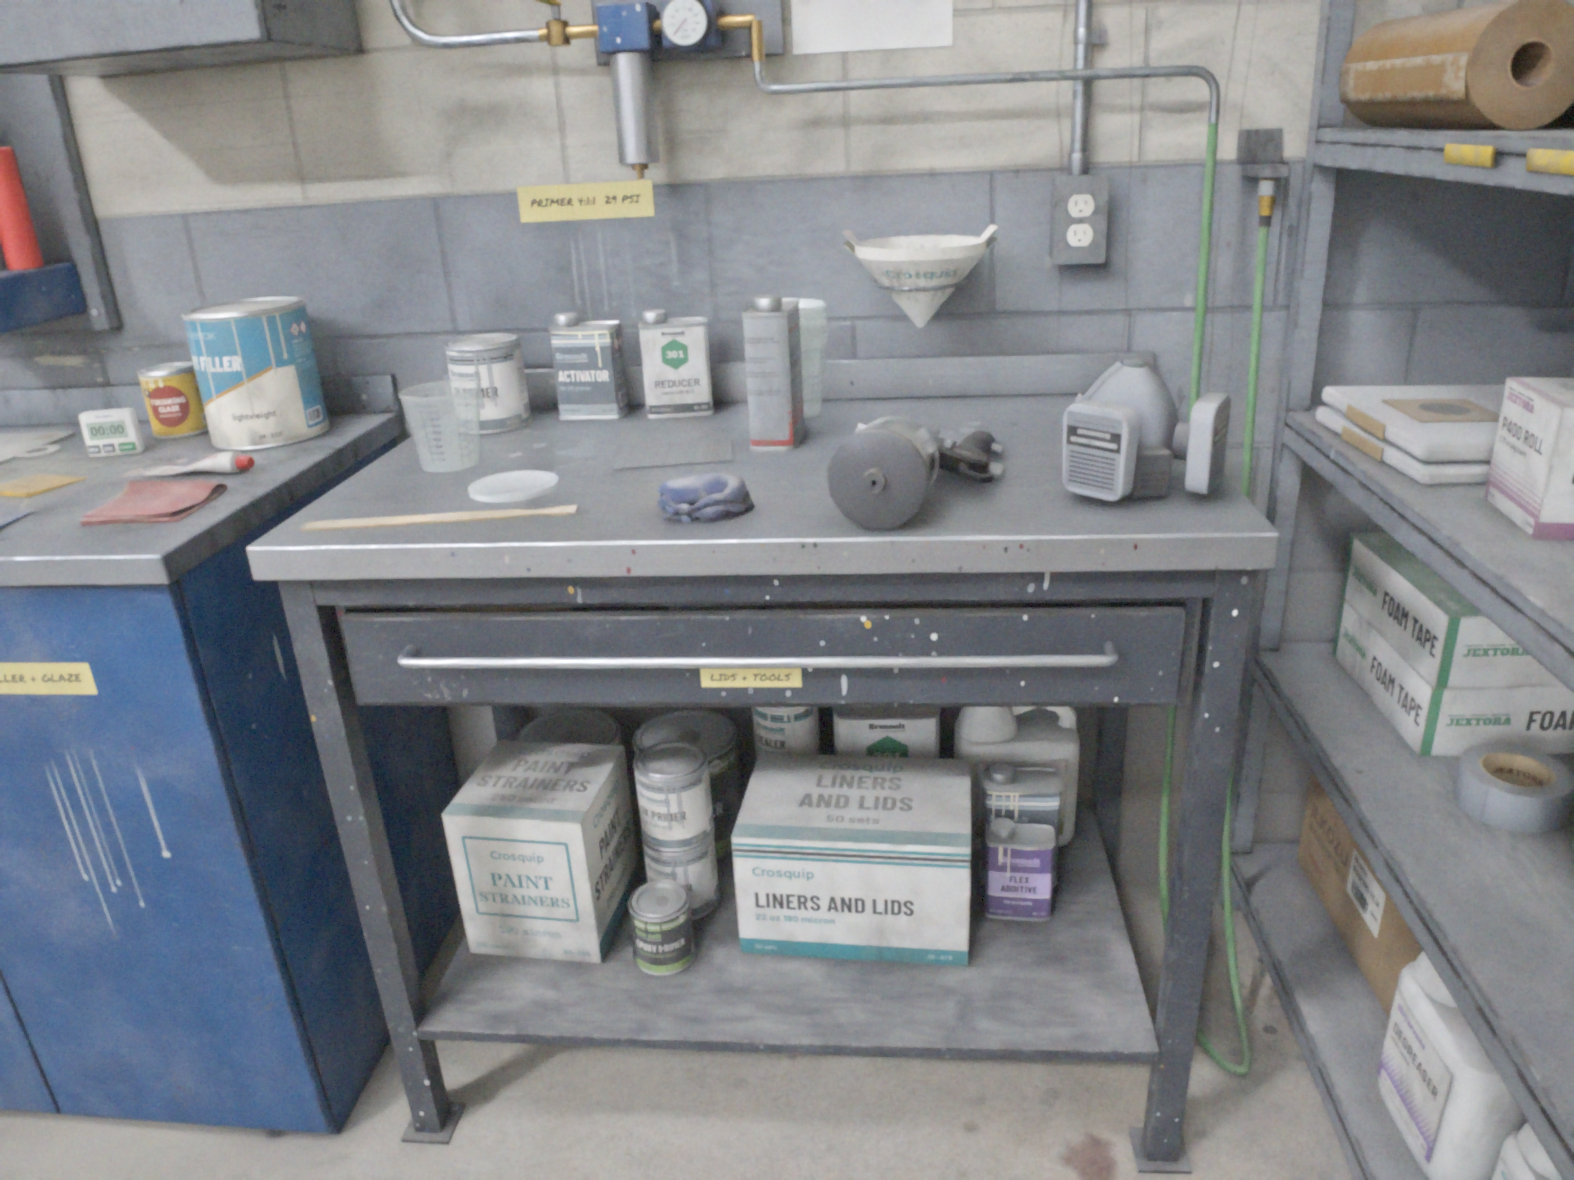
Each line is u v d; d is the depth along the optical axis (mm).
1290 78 1471
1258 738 1781
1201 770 1221
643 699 1247
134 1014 1476
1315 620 1764
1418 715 1423
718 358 1688
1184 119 1503
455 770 2001
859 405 1637
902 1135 1519
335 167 1626
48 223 1664
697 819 1602
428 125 1592
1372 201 1521
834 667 1169
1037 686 1199
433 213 1640
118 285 1723
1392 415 1352
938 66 1506
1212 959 1805
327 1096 1528
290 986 1444
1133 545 1097
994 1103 1562
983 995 1486
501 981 1553
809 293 1639
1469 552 1066
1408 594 1447
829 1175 1465
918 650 1194
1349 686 1604
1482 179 1020
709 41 1427
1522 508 1109
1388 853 1251
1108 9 1460
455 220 1641
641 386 1692
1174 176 1532
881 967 1546
